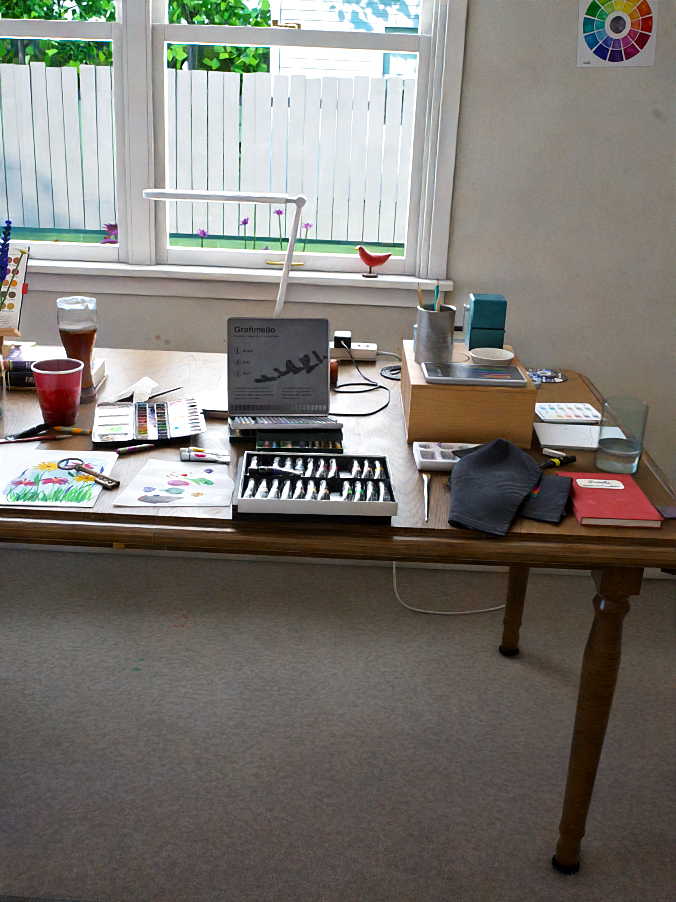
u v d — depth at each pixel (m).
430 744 2.169
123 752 2.096
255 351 1.865
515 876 1.806
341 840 1.878
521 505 1.549
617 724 2.265
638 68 2.448
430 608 2.743
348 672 2.425
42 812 1.909
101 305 2.698
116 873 1.770
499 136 2.516
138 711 2.235
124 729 2.170
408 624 2.655
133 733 2.159
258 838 1.873
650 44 2.426
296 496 1.454
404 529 1.474
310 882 1.773
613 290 2.657
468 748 2.161
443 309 1.913
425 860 1.837
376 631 2.614
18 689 2.292
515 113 2.494
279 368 1.873
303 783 2.029
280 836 1.881
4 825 1.870
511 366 1.868
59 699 2.263
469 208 2.585
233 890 1.746
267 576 2.879
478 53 2.443
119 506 1.498
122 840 1.850
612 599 1.590
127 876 1.765
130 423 1.828
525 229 2.602
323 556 1.571
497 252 2.626
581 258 2.627
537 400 2.111
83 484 1.566
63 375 1.769
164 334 2.725
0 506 1.478
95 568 2.877
